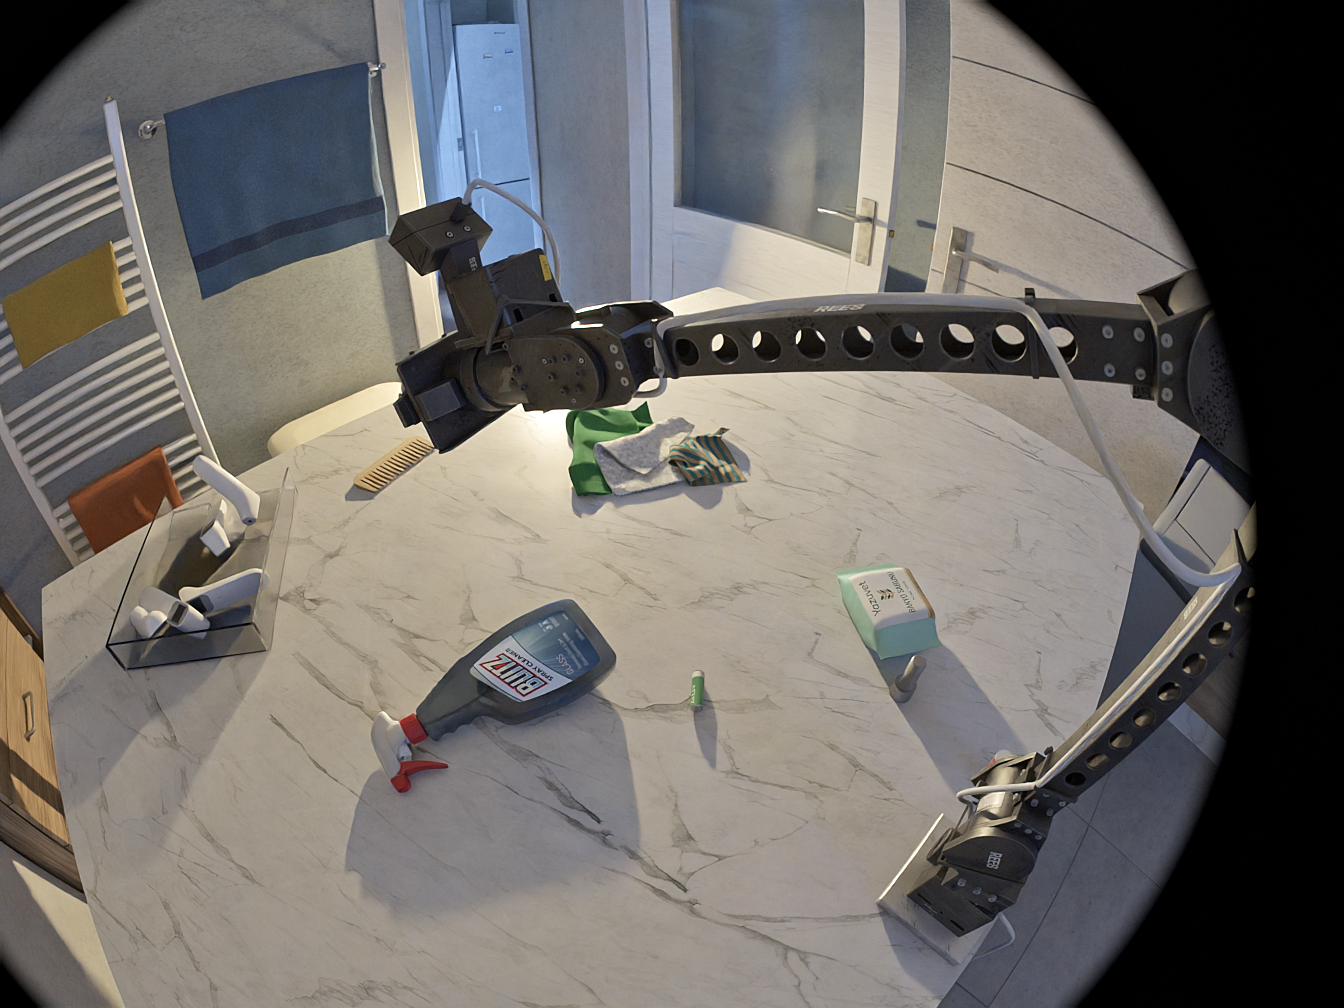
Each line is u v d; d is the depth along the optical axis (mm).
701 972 449
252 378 1425
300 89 987
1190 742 1095
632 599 794
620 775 613
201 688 706
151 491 1304
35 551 1200
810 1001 409
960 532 849
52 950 658
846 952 440
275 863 537
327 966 457
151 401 1204
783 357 309
